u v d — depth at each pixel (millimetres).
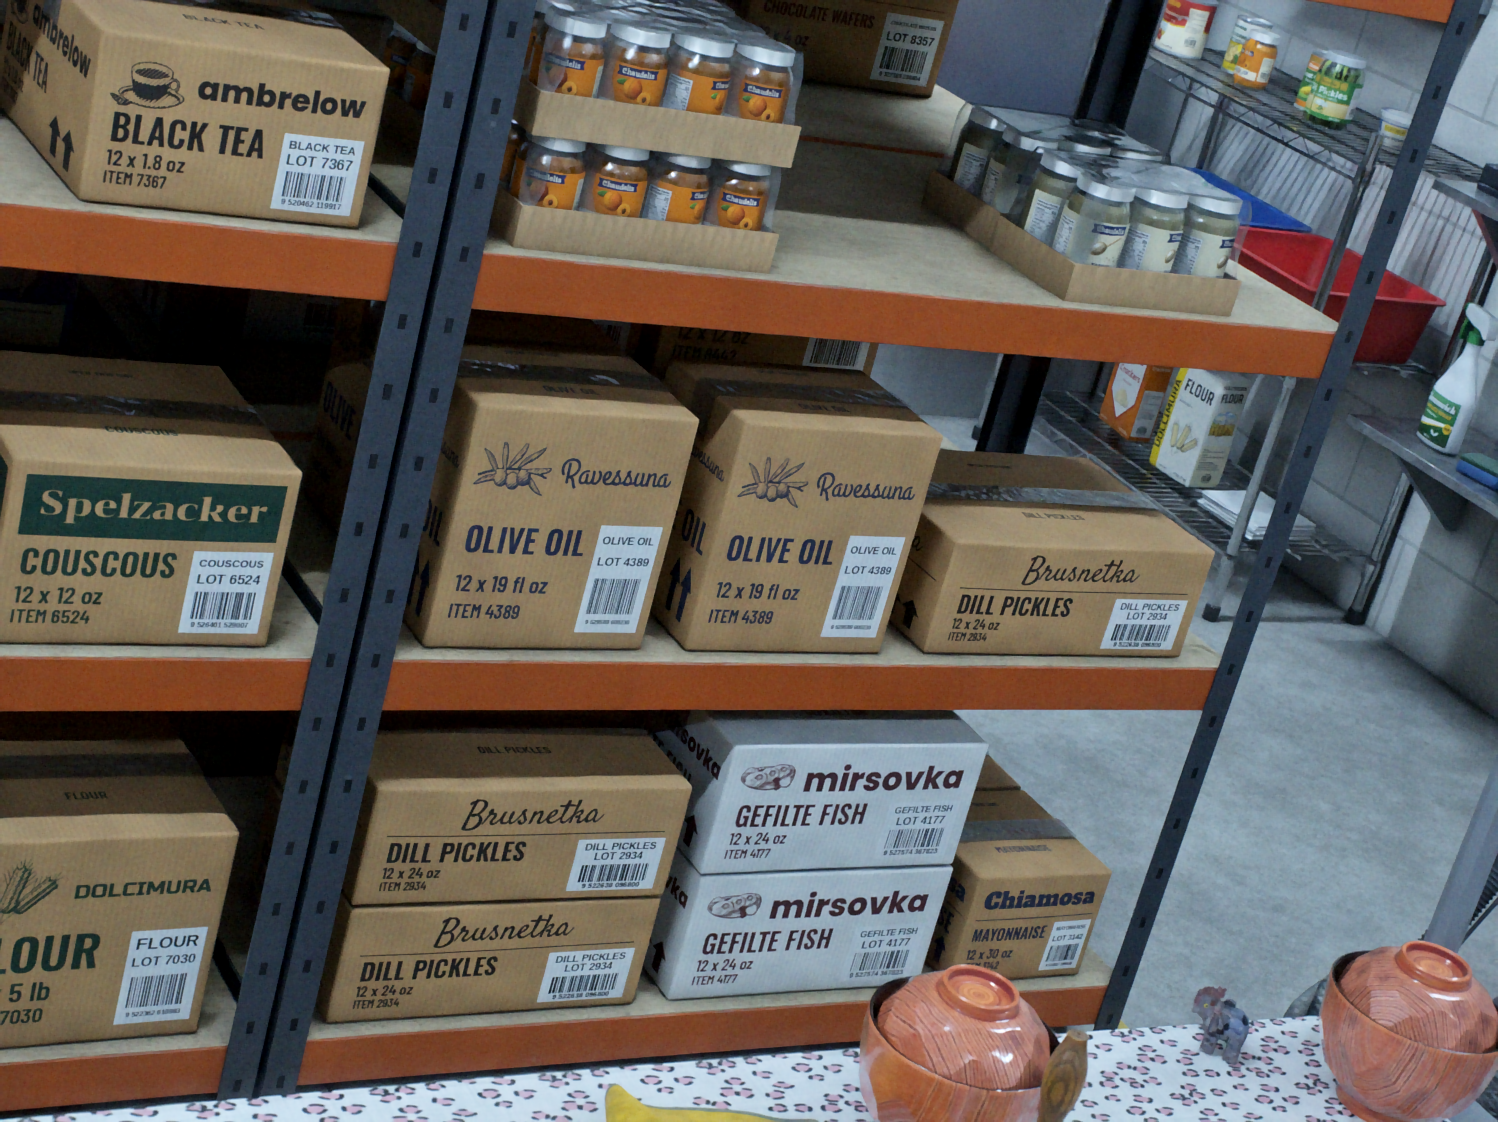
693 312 2846
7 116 2706
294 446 3353
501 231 2763
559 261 2746
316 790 2895
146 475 2667
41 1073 2901
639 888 3195
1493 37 5316
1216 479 5676
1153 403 5837
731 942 3306
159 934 2917
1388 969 1957
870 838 3336
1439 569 5391
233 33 2561
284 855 2914
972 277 3091
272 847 2902
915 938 3452
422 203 2644
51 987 2883
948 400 6147
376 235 2658
